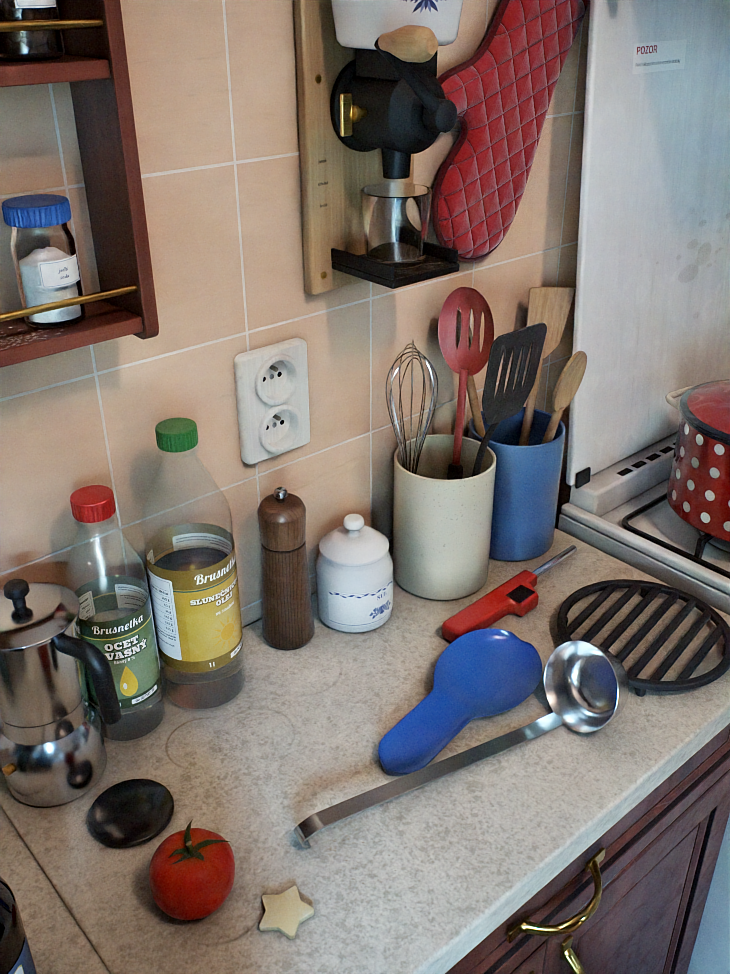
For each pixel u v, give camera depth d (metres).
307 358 0.923
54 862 0.736
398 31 0.671
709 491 1.051
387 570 0.972
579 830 0.761
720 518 1.052
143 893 0.711
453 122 0.768
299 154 0.828
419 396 1.055
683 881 1.100
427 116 0.765
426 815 0.775
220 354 0.852
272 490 0.958
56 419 0.767
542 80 0.957
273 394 0.908
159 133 0.734
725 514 1.046
